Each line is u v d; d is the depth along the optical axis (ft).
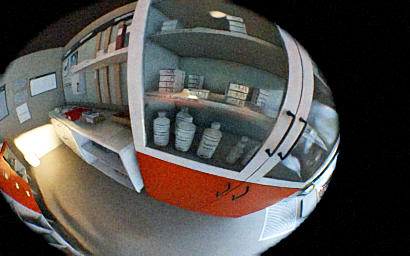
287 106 0.416
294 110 0.384
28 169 2.665
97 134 1.926
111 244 1.122
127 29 0.858
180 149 1.442
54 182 2.845
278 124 0.532
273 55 0.353
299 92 0.275
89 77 2.831
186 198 1.897
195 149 1.532
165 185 1.855
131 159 1.897
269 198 0.909
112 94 2.828
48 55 1.831
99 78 2.672
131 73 0.859
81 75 2.750
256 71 1.091
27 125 2.824
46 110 3.916
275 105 1.233
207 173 1.191
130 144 1.731
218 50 0.867
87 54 2.217
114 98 2.886
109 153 2.747
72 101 4.383
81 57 2.392
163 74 1.019
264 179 0.830
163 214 2.589
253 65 0.995
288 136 0.508
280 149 0.600
